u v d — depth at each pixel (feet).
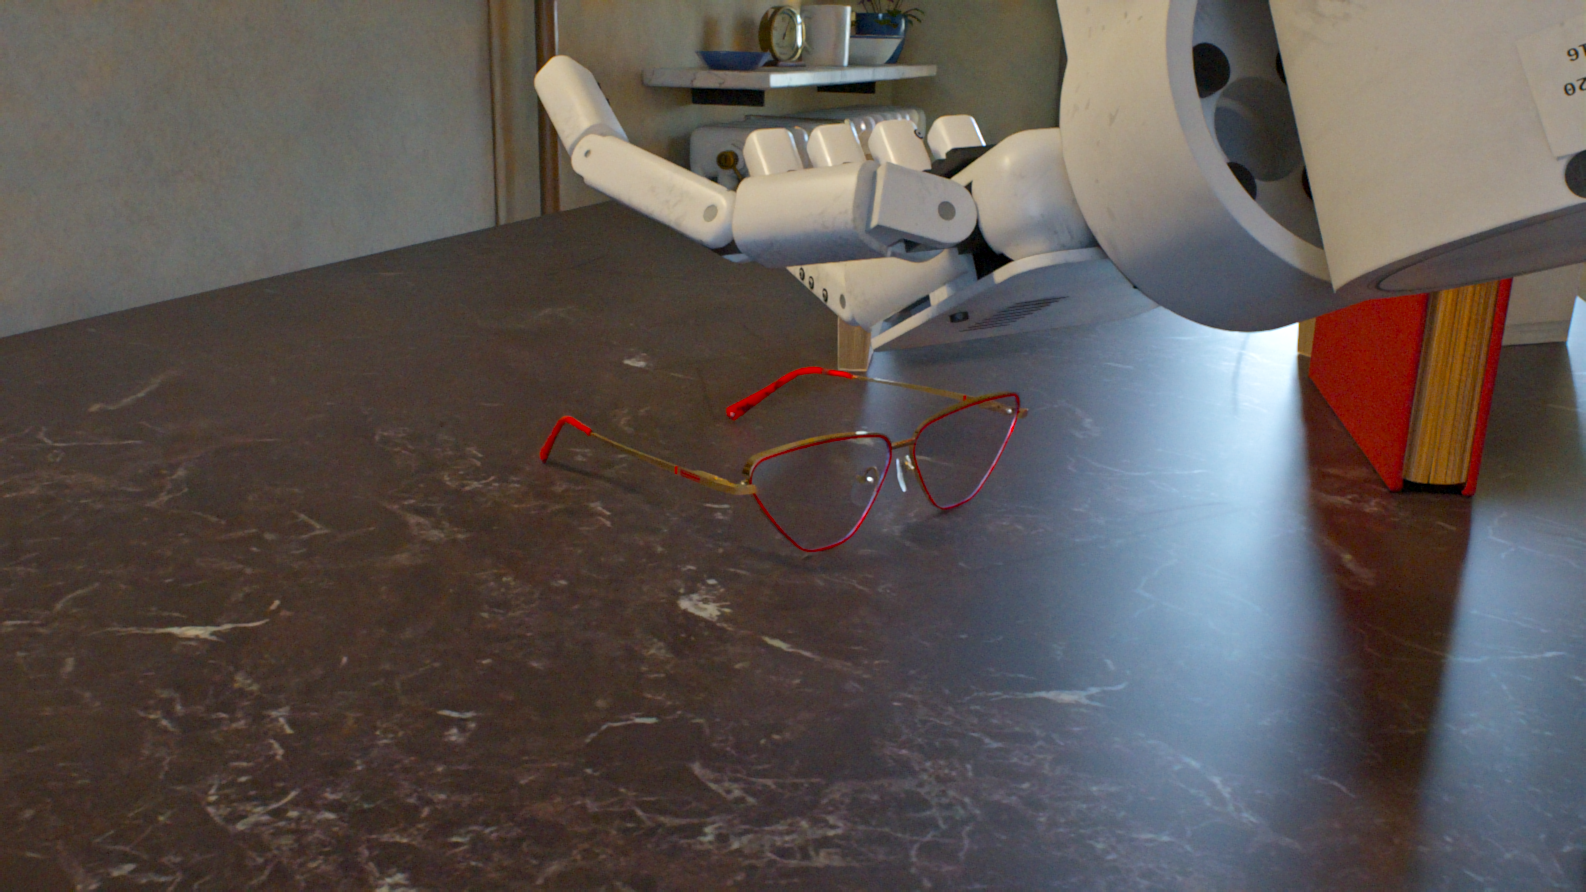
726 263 3.311
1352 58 0.599
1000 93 9.742
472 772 1.012
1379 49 0.585
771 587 1.365
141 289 3.397
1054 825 0.959
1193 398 2.131
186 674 1.156
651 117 6.137
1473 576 1.431
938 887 0.886
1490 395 1.637
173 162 3.453
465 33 4.644
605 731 1.076
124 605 1.291
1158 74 0.734
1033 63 9.619
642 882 0.885
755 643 1.238
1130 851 0.930
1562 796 1.010
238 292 2.824
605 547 1.462
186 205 3.511
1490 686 1.183
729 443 1.845
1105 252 0.827
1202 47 0.817
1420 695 1.164
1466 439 1.667
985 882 0.893
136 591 1.324
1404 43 0.574
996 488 1.682
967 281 0.988
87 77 3.172
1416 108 0.573
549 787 0.994
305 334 2.450
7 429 1.841
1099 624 1.293
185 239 3.520
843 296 1.146
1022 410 1.660
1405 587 1.398
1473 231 0.558
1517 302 2.533
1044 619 1.302
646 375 2.205
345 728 1.072
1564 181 0.533
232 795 0.976
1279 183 0.836
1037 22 9.539
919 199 0.889
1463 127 0.557
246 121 3.686
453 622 1.269
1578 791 1.018
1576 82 0.528
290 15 3.806
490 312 2.675
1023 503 1.629
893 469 1.748
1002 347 2.460
